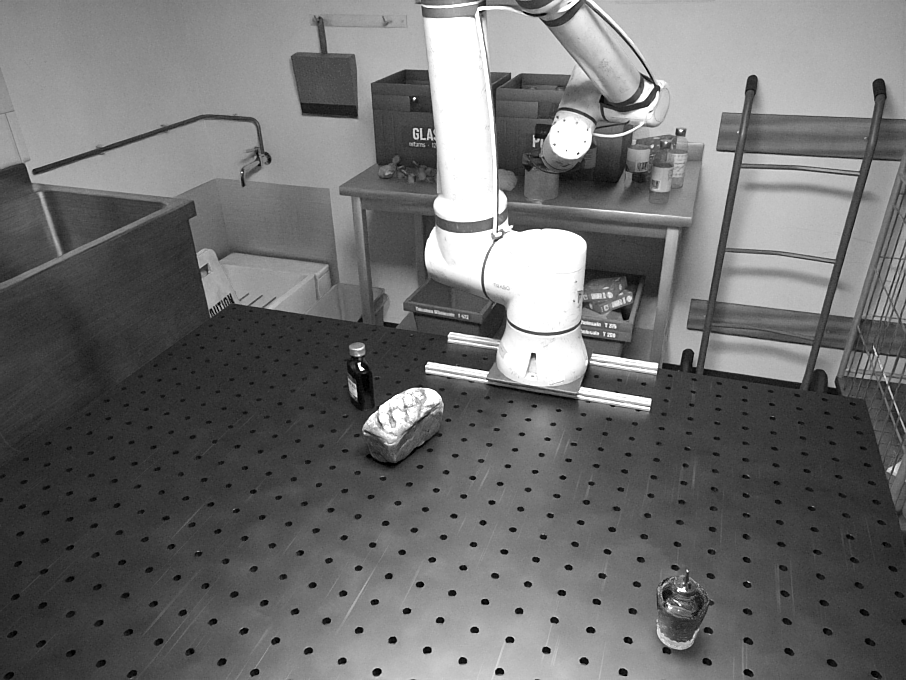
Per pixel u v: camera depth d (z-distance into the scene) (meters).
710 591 1.044
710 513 1.185
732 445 1.342
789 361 2.687
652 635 0.980
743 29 2.226
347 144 2.851
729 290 2.631
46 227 2.234
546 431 1.390
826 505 1.198
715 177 2.458
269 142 2.964
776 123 2.301
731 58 2.273
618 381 1.543
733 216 2.501
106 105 2.521
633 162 2.101
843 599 1.030
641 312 2.785
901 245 2.374
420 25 2.537
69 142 2.398
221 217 3.211
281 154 2.972
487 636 0.983
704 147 2.424
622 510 1.194
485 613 1.016
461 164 1.399
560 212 2.058
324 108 2.765
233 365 1.631
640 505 1.204
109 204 2.153
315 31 2.673
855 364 2.612
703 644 0.967
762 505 1.200
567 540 1.136
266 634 0.993
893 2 2.077
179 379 1.582
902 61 2.136
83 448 1.370
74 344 1.764
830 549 1.113
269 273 3.103
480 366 1.607
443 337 1.729
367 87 2.711
